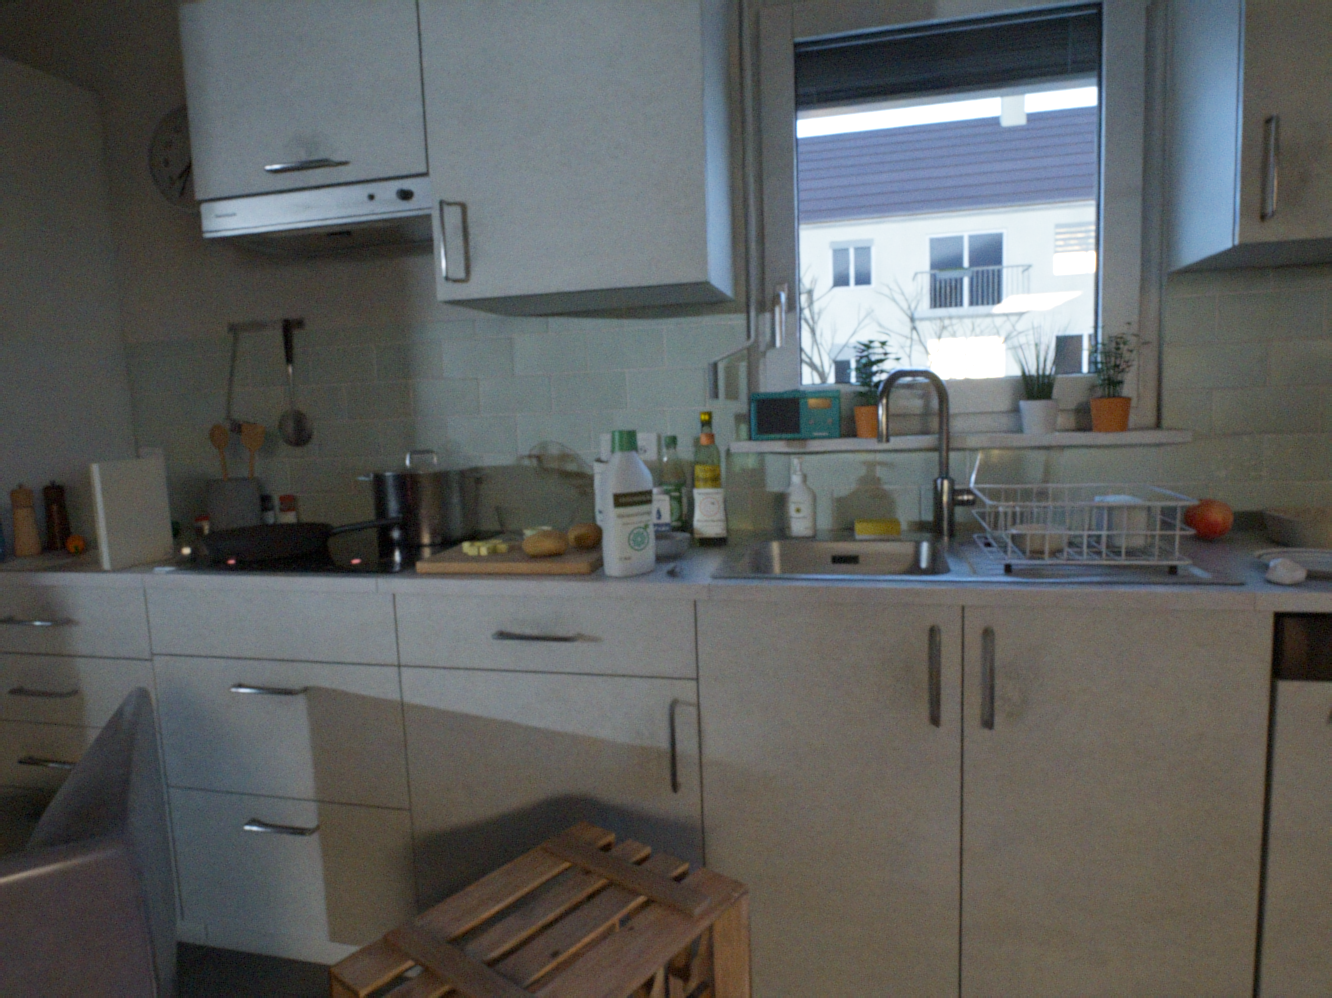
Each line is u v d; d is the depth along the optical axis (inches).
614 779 61.55
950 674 54.79
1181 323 69.69
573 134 66.43
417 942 39.21
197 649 69.35
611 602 59.92
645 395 81.59
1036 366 69.56
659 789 60.78
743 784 59.17
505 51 66.95
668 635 59.18
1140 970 54.11
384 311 87.43
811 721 57.43
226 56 73.02
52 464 87.03
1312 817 50.84
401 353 87.36
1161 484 71.57
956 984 57.20
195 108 74.39
